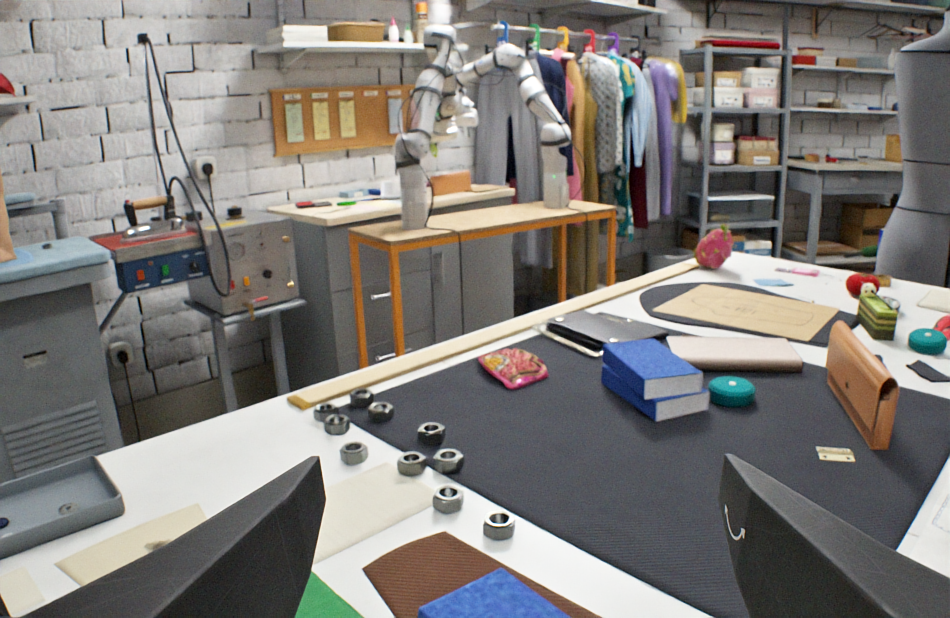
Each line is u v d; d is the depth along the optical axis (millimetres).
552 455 726
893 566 78
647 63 3684
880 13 4271
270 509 102
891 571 77
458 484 679
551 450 737
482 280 3119
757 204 4877
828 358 854
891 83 4727
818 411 791
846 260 4433
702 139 4361
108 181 2367
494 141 3366
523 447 746
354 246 2430
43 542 572
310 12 2777
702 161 4248
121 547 575
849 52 4618
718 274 1442
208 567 85
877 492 612
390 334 2815
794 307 1188
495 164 3393
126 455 744
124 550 571
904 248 1548
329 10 2835
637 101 3537
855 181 4246
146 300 2559
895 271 1574
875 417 685
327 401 879
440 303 2971
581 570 542
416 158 2300
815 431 743
